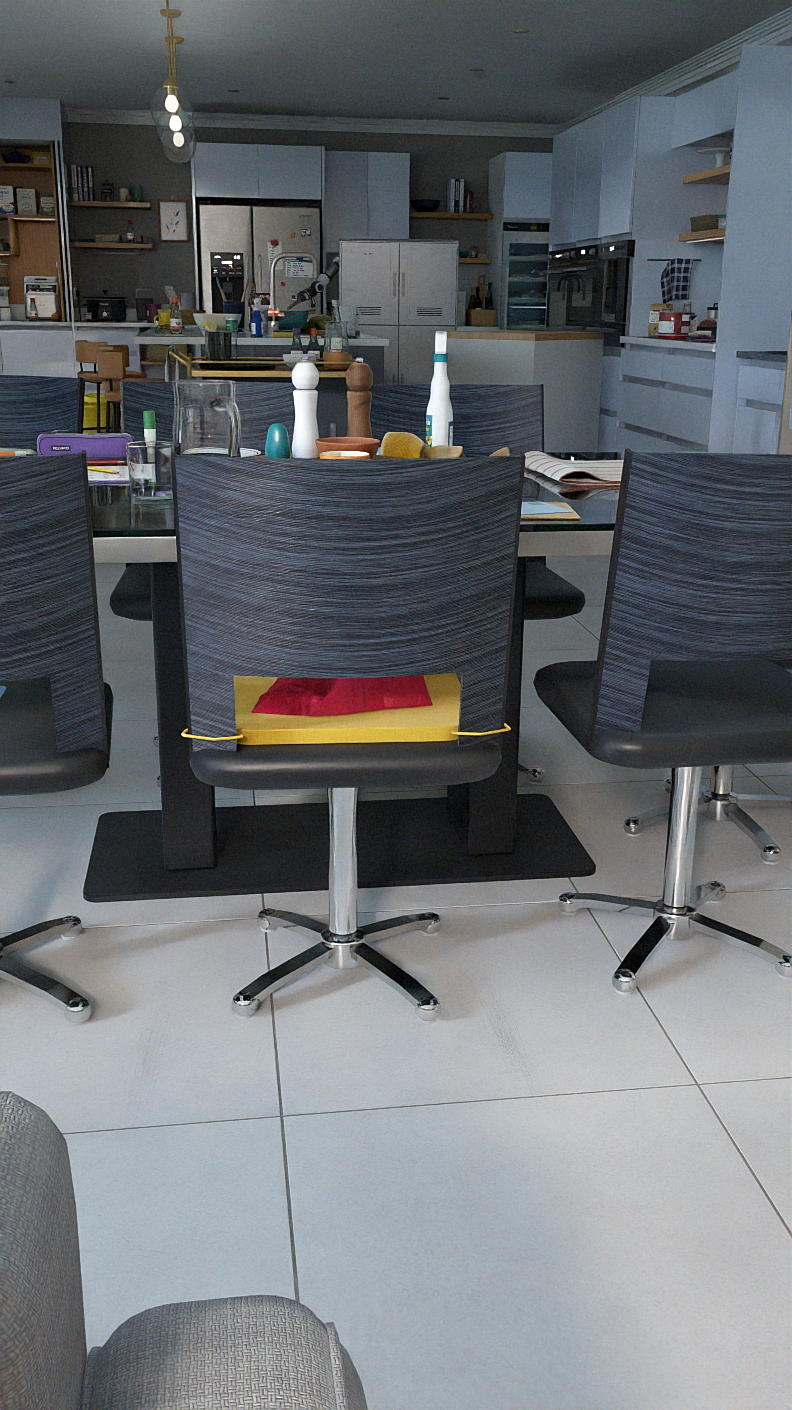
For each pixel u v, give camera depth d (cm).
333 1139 172.1
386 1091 182.7
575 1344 138.9
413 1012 203.1
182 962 217.6
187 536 167.1
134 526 222.6
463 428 316.0
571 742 329.7
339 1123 175.5
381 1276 148.2
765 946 216.6
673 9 633.1
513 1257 151.3
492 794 253.6
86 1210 158.3
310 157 968.2
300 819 274.8
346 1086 183.8
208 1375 58.2
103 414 824.5
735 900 242.9
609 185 760.7
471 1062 189.9
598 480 245.7
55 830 271.2
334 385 595.6
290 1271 148.8
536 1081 185.5
